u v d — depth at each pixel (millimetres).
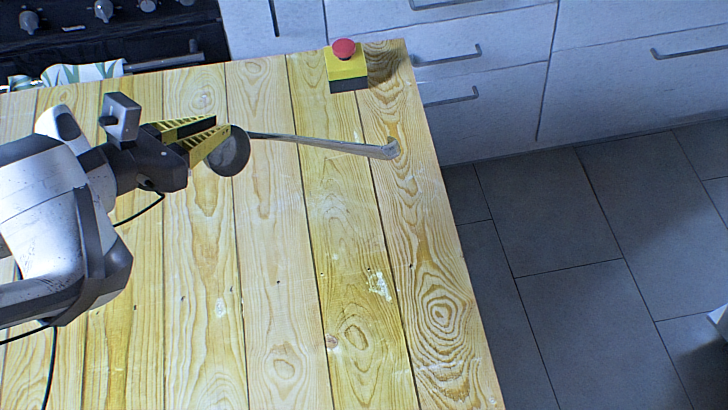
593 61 2058
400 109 1417
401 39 1524
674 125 2406
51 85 1700
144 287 1224
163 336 1173
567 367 1975
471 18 1871
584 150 2380
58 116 892
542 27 1934
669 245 2170
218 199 1318
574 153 2374
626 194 2277
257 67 1498
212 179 1343
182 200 1320
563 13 1912
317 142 992
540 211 2256
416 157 1351
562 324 2045
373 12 1805
